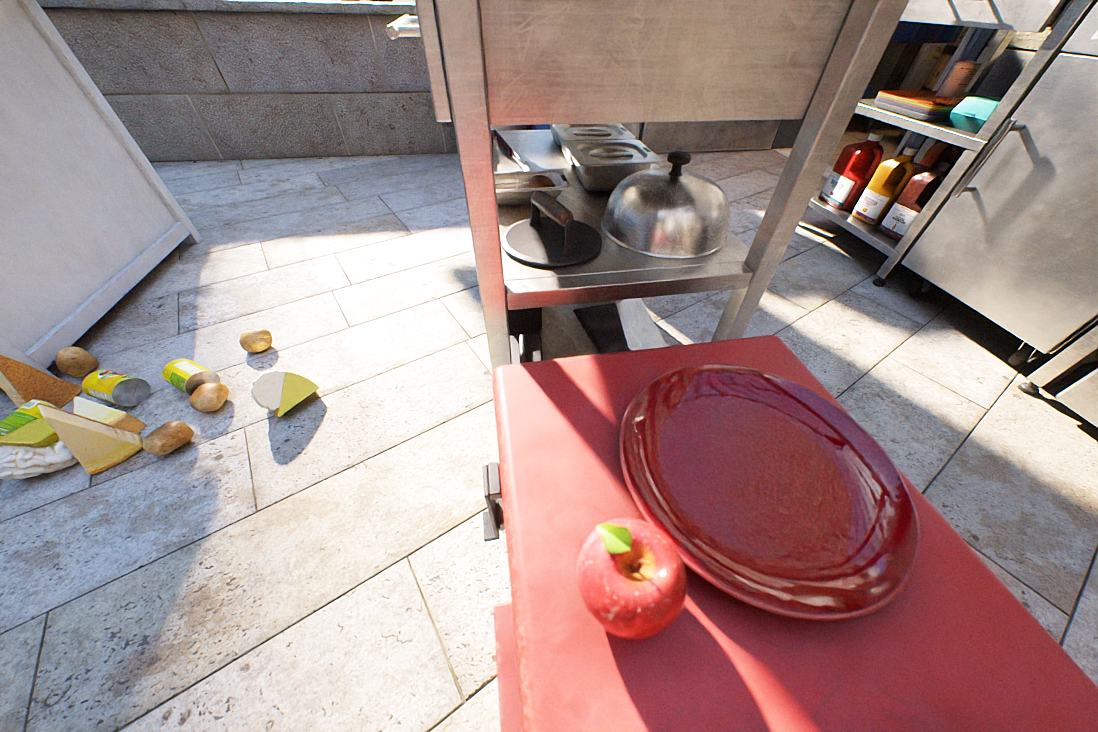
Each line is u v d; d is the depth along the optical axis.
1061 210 0.969
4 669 0.603
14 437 0.784
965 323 1.312
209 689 0.592
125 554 0.727
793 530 0.339
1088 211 0.926
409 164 2.314
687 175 0.627
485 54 0.372
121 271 1.241
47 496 0.803
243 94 2.091
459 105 0.368
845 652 0.285
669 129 2.477
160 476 0.841
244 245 1.572
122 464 0.859
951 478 0.885
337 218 1.768
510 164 0.921
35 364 0.973
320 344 1.157
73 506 0.789
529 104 0.408
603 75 0.402
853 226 1.525
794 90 0.447
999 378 1.124
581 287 0.552
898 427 0.987
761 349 0.525
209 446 0.898
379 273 1.446
